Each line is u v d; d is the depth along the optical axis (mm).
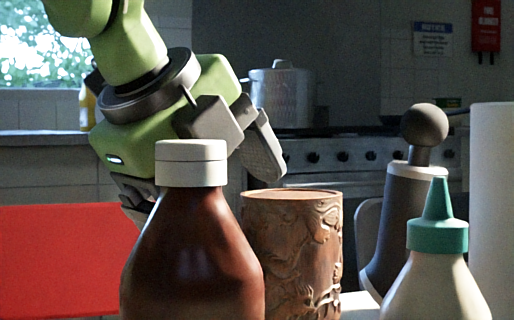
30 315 1211
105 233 1259
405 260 738
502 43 3964
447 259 377
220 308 380
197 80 451
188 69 437
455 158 2979
